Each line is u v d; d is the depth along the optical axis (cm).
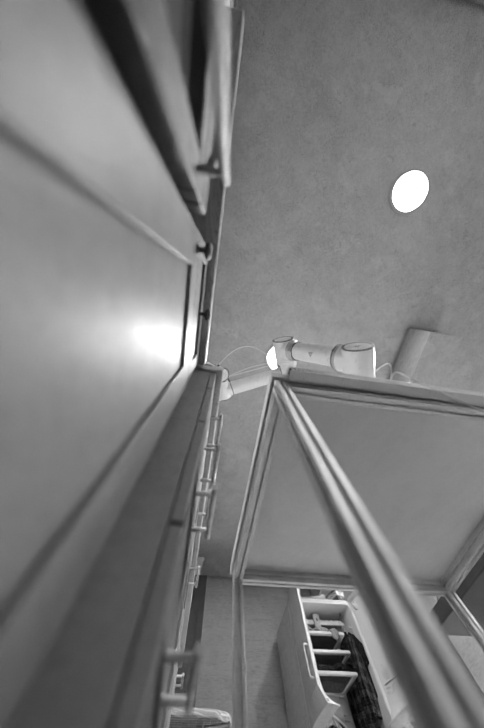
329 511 27.8
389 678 218.7
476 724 13.2
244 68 170.4
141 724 13.6
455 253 216.7
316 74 172.7
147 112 17.7
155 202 21.0
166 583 20.2
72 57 9.8
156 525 24.7
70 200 11.8
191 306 47.7
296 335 237.6
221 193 59.3
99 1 11.0
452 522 86.8
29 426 11.1
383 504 82.6
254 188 194.9
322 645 269.6
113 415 20.1
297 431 41.9
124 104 14.0
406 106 180.5
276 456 74.2
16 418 10.4
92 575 19.8
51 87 9.0
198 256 47.6
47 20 8.5
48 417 12.3
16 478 10.8
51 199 10.6
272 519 83.3
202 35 25.6
